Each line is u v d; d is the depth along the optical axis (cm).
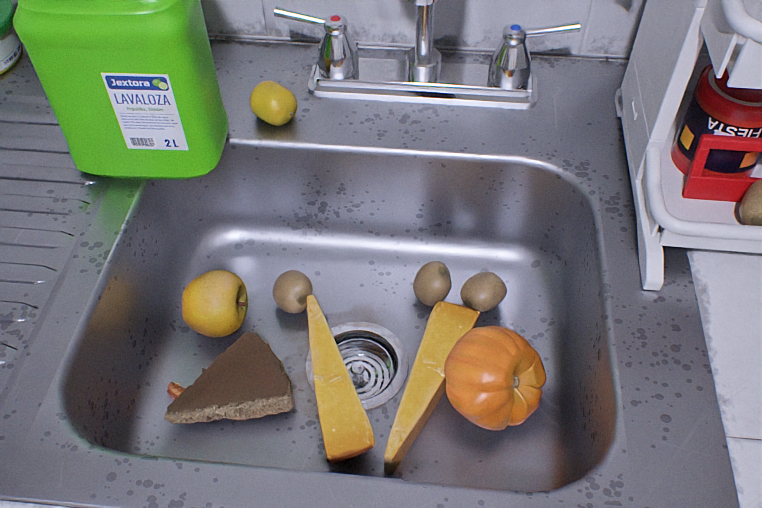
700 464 58.2
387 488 57.2
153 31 65.0
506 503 56.3
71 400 64.3
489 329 73.6
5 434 60.3
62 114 72.9
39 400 62.3
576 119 85.1
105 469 58.3
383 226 90.0
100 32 65.0
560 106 86.7
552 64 91.9
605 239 73.3
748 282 70.2
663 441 59.5
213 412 74.6
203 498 56.8
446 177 83.7
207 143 76.3
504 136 83.3
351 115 85.9
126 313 75.1
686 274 70.4
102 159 76.7
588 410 69.1
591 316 71.8
